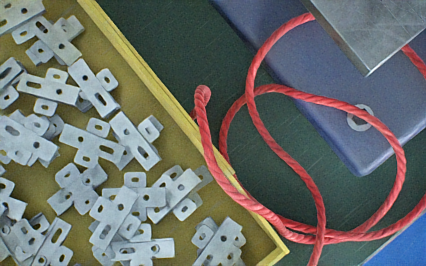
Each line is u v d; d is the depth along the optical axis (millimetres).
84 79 702
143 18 719
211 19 718
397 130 670
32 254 680
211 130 709
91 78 690
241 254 694
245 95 699
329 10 514
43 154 663
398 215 699
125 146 692
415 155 704
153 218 676
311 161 705
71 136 671
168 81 713
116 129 686
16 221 690
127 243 675
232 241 663
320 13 515
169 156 703
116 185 701
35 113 708
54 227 675
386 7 514
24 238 678
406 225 699
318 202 688
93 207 665
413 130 671
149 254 670
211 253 664
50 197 678
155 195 667
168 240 668
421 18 513
